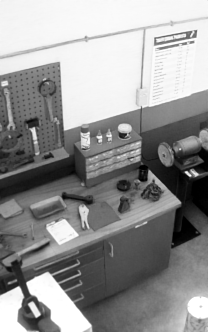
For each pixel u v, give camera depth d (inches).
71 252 107.33
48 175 125.82
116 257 122.36
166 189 128.86
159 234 129.09
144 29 120.60
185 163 140.12
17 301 92.17
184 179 139.11
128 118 135.22
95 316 127.60
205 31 135.98
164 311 131.51
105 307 130.88
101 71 120.42
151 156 150.25
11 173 111.83
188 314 102.92
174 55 132.54
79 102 121.20
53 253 104.64
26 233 108.83
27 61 105.26
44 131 117.20
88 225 114.02
